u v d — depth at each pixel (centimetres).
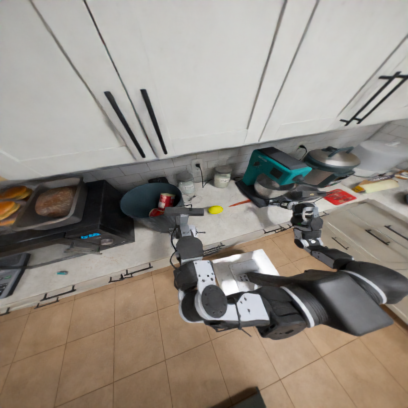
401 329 101.7
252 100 33.3
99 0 16.4
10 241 41.9
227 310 22.1
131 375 89.9
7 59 18.6
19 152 28.9
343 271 35.3
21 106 22.9
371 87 39.3
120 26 18.4
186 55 23.1
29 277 58.4
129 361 94.2
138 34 19.4
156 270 135.4
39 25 17.1
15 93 21.5
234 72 27.2
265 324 24.0
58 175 63.0
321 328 103.2
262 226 73.3
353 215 100.3
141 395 84.4
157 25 19.6
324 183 83.9
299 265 135.1
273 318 25.5
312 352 94.9
